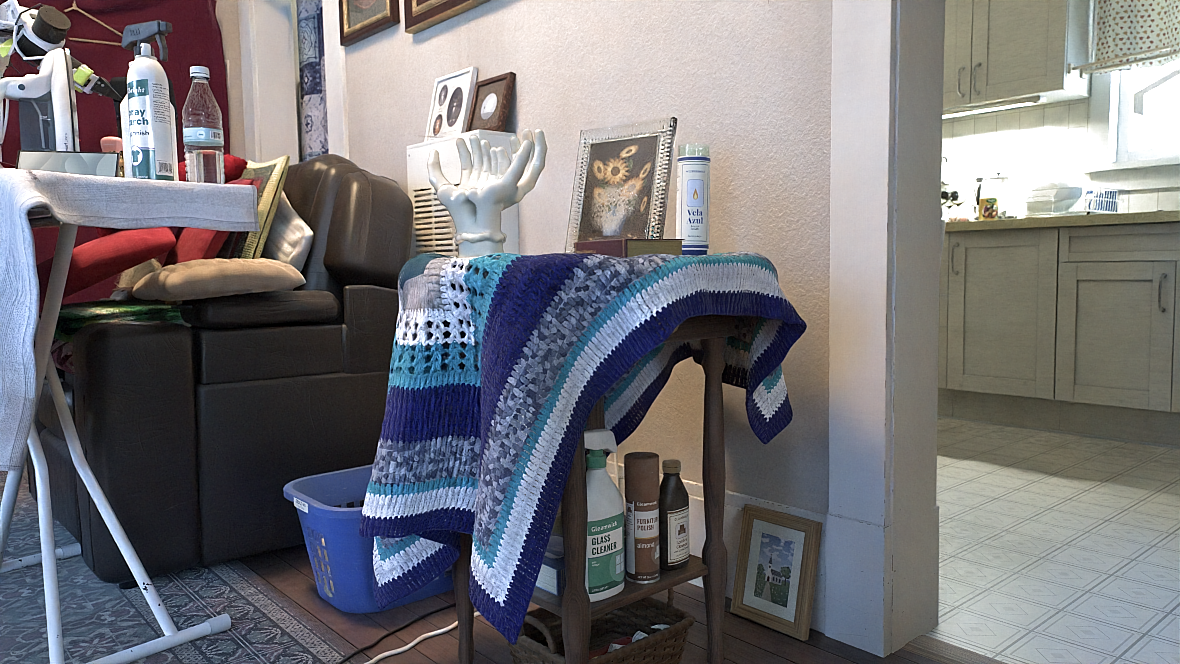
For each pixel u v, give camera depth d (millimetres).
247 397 2038
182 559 1960
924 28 1567
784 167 1711
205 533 1994
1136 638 1656
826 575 1662
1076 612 1776
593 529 1344
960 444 3379
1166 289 3197
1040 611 1782
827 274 1649
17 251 1260
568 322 1208
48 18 1690
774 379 1553
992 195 3978
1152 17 3671
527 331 1186
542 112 2297
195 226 1441
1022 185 4102
